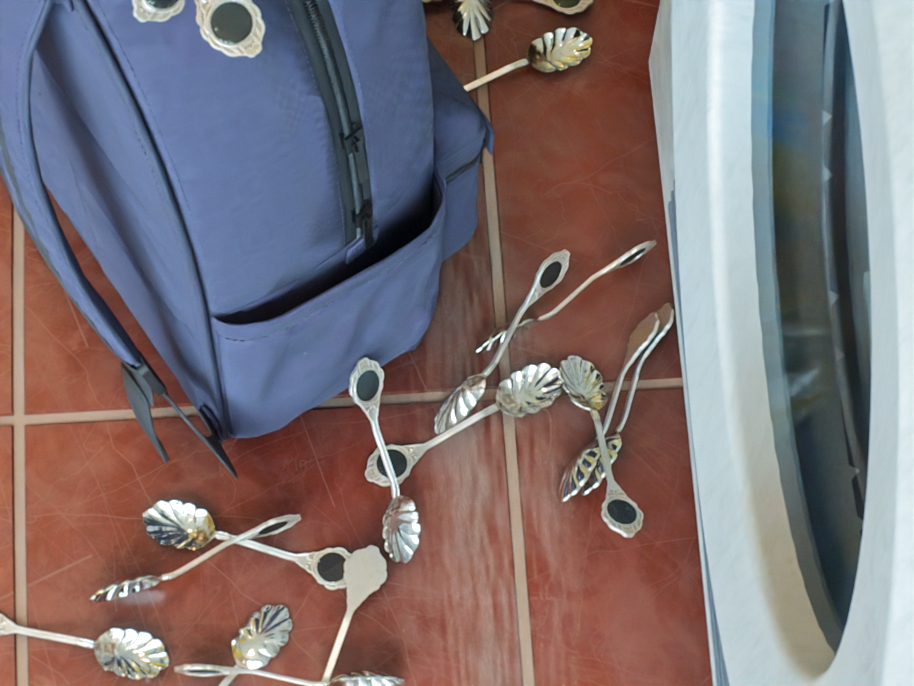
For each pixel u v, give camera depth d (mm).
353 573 1211
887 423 609
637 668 1208
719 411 920
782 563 863
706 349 939
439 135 1101
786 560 864
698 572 1226
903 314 579
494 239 1290
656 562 1227
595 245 1288
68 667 1202
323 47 934
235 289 1035
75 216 1253
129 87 905
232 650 1205
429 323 1194
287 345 1098
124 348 1079
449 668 1206
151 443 1245
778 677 814
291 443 1247
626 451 1248
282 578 1221
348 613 1205
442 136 1102
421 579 1222
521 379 1257
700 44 912
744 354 915
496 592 1220
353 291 1087
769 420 905
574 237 1290
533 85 1321
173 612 1214
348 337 1132
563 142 1309
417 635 1212
